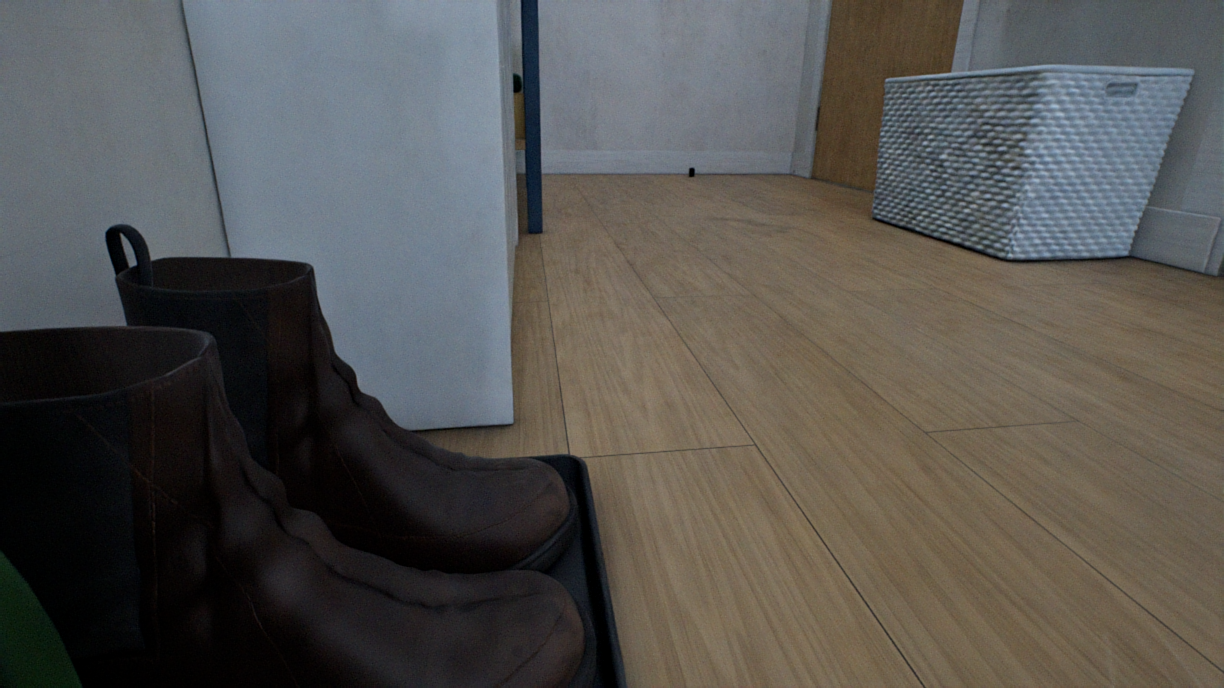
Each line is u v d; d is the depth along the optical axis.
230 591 0.219
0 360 0.218
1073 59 1.401
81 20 0.321
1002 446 0.532
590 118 2.675
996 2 1.622
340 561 0.256
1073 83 1.090
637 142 2.741
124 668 0.208
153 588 0.206
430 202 0.481
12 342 0.219
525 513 0.355
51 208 0.297
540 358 0.704
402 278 0.497
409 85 0.452
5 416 0.174
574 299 0.926
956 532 0.421
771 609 0.353
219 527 0.215
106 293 0.334
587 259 1.175
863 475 0.486
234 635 0.218
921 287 1.020
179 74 0.412
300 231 0.473
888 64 2.108
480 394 0.540
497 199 0.489
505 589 0.285
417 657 0.247
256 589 0.222
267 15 0.424
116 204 0.344
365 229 0.480
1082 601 0.363
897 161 1.545
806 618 0.347
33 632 0.119
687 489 0.464
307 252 0.478
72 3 0.315
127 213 0.354
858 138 2.310
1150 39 1.228
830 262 1.182
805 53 2.717
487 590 0.283
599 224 1.538
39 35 0.293
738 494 0.459
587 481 0.419
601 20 2.556
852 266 1.154
